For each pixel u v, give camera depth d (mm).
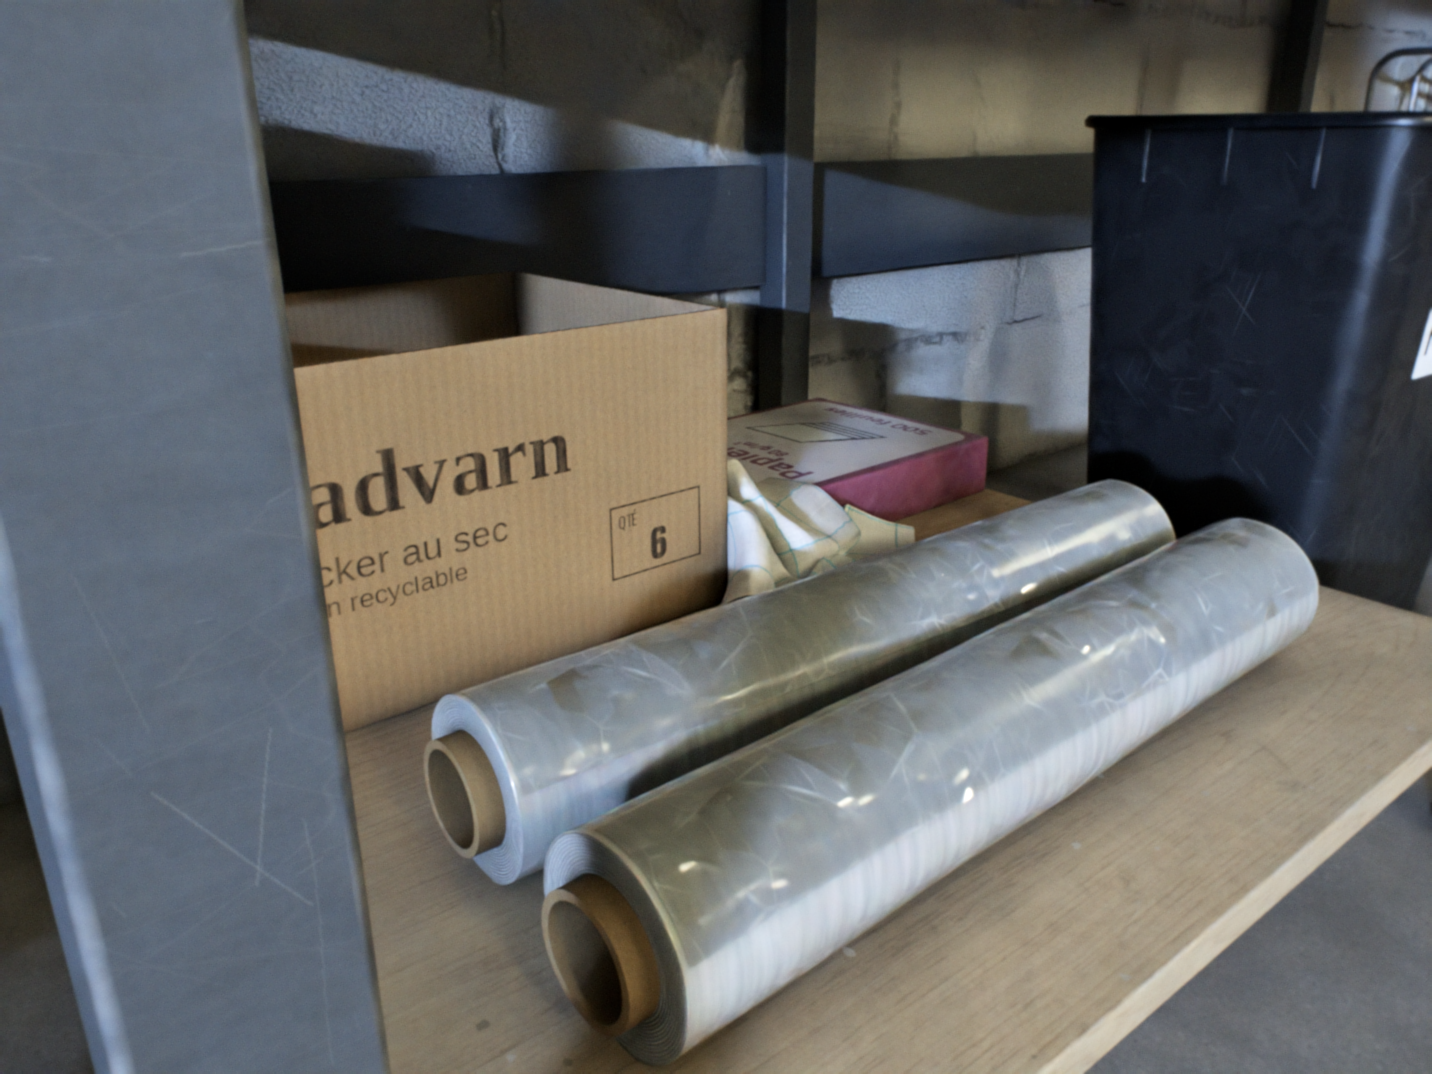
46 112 123
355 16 860
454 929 451
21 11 119
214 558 147
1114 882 476
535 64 964
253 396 145
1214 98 1657
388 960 435
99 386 133
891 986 420
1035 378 1556
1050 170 1412
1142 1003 422
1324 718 605
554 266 997
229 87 133
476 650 636
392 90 893
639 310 757
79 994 176
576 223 1000
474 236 941
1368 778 550
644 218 1044
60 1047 587
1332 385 856
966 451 947
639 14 1015
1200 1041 585
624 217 1030
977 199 1337
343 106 872
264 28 822
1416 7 1998
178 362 138
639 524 691
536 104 974
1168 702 539
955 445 939
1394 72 2010
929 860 427
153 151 130
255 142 137
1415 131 772
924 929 449
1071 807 528
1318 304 846
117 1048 157
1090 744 494
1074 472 1538
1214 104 1662
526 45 954
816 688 533
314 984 174
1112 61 1477
